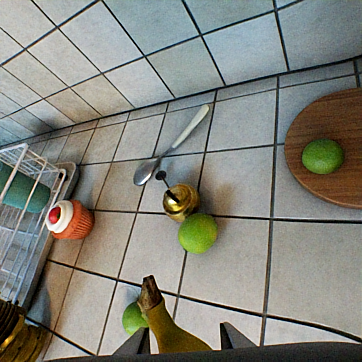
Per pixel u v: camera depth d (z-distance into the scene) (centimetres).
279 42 33.5
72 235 41.1
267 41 33.8
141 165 43.4
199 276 30.3
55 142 68.3
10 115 68.7
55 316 38.9
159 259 34.2
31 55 45.1
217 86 43.9
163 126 47.4
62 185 55.1
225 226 31.6
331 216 26.0
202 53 38.1
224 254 30.0
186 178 38.5
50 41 41.1
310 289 23.9
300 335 22.5
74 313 37.3
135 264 35.9
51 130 72.7
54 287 42.1
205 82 43.6
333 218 25.8
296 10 29.1
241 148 36.2
